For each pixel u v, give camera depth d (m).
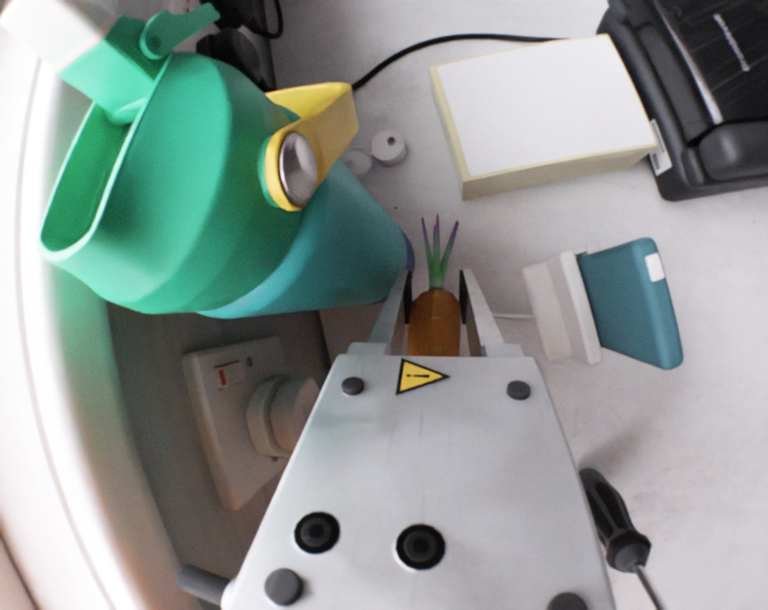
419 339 0.175
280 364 0.214
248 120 0.057
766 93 0.105
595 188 0.227
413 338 0.178
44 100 0.074
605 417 0.225
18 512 0.090
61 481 0.070
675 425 0.206
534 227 0.242
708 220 0.197
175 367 0.140
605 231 0.225
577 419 0.232
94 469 0.070
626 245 0.130
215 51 0.178
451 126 0.212
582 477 0.215
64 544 0.075
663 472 0.207
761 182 0.152
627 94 0.176
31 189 0.073
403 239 0.216
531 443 0.060
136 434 0.110
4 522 0.102
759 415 0.178
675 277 0.208
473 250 0.255
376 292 0.189
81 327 0.078
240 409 0.165
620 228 0.221
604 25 0.188
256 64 0.206
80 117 0.083
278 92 0.106
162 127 0.050
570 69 0.187
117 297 0.060
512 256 0.247
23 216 0.075
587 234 0.230
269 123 0.062
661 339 0.118
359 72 0.280
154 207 0.051
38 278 0.071
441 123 0.252
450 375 0.084
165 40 0.051
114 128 0.065
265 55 0.317
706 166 0.143
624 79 0.175
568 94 0.188
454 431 0.066
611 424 0.223
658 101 0.170
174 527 0.110
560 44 0.187
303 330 0.277
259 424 0.162
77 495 0.067
